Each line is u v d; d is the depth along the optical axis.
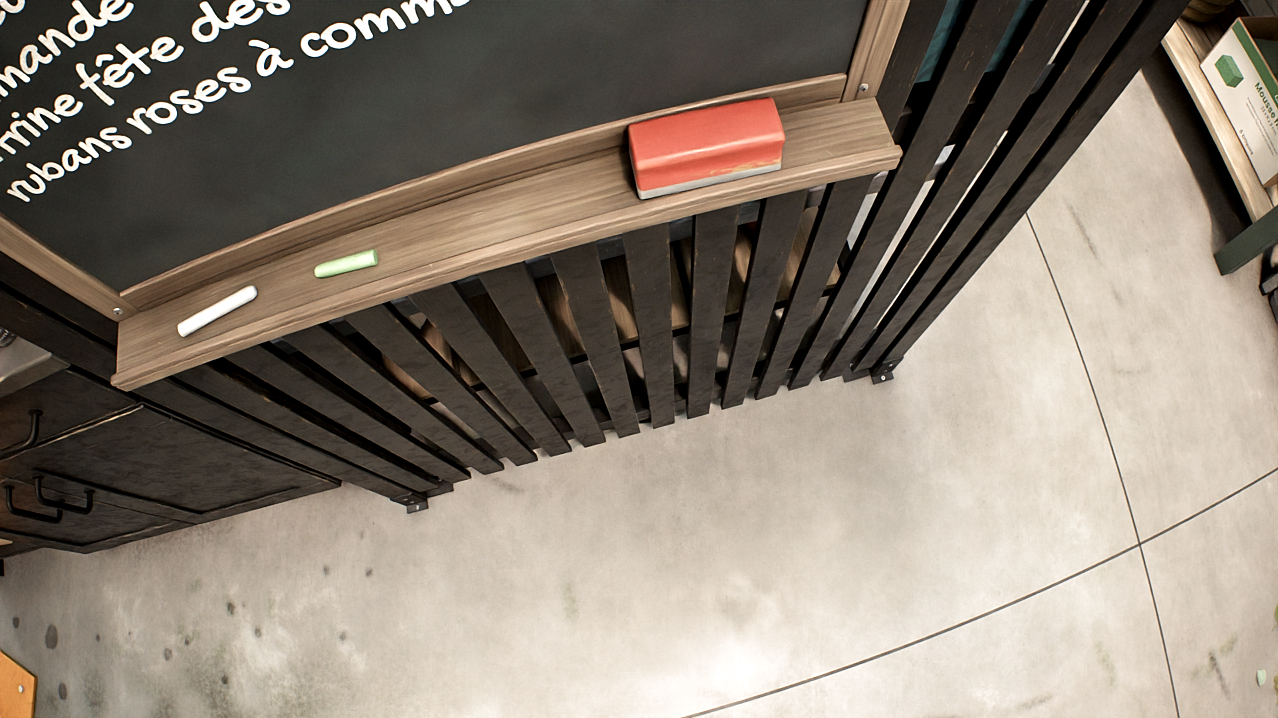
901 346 1.229
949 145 0.759
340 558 1.309
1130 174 1.512
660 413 1.211
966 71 0.493
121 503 0.981
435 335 1.252
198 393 0.633
